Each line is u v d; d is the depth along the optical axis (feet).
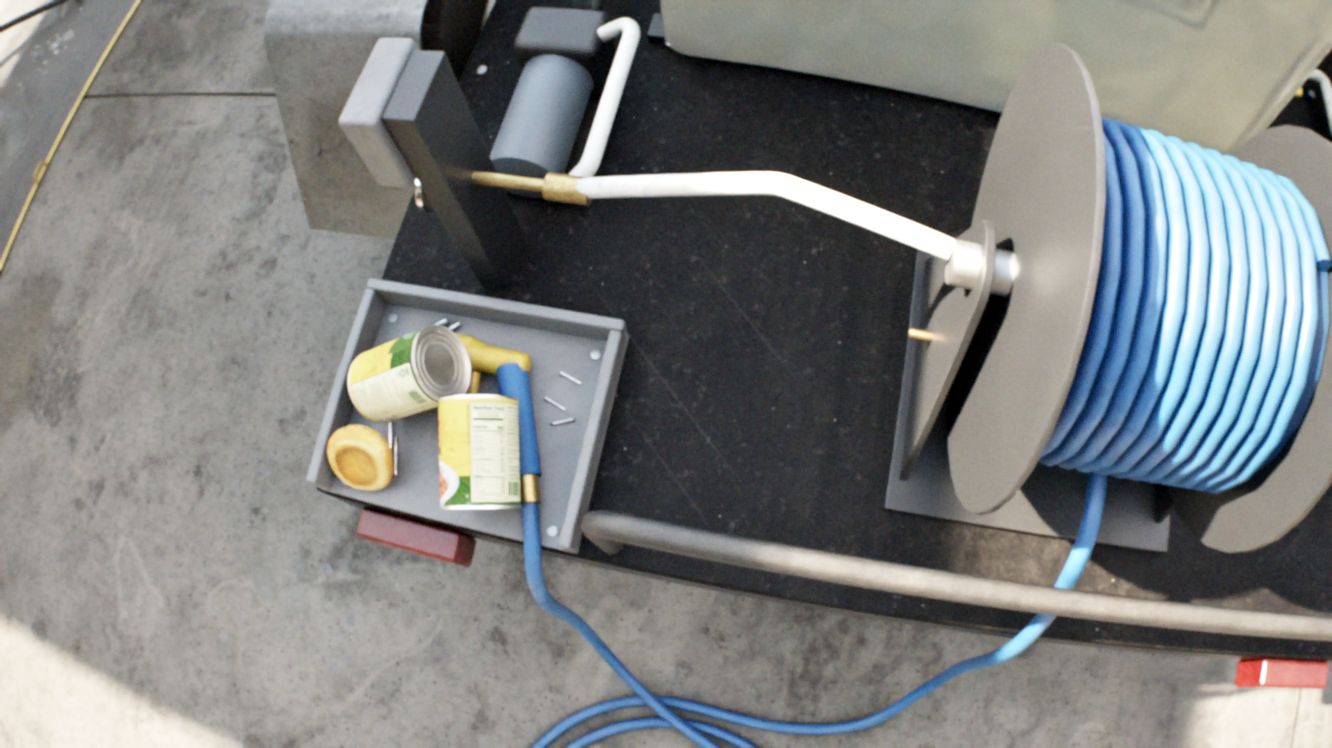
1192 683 3.862
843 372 2.759
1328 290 1.523
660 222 2.965
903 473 2.565
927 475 2.598
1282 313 1.494
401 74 1.965
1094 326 1.566
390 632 4.206
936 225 2.916
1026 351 1.742
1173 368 1.571
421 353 2.480
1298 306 1.473
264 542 4.385
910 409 2.632
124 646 4.196
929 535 2.576
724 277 2.886
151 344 4.832
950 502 2.566
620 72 2.604
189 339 4.823
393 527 2.763
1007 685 3.964
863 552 2.572
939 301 2.434
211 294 4.916
